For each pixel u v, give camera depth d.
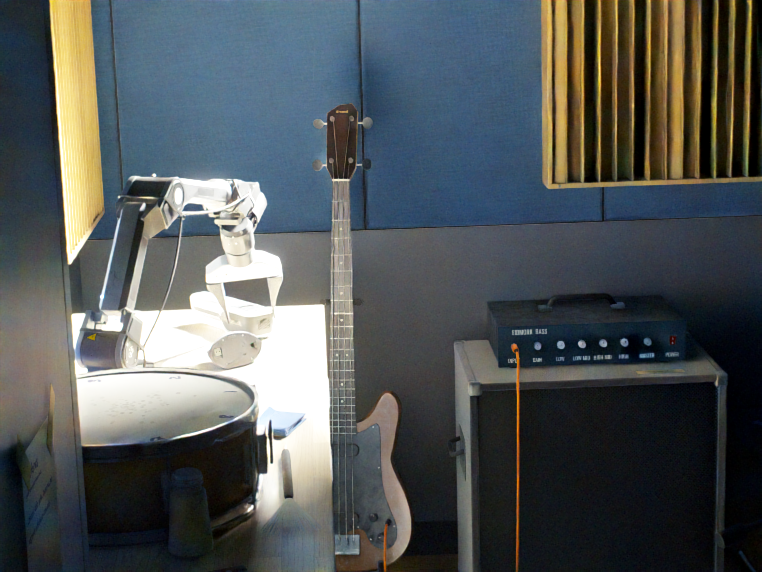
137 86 4.126
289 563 2.045
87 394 2.326
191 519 2.055
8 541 0.829
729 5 4.094
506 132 4.194
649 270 4.291
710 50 4.134
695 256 4.289
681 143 4.125
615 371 3.825
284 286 4.257
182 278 4.240
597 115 4.118
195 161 4.175
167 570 2.034
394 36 4.128
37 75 0.969
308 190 4.204
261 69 4.131
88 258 4.217
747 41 4.095
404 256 4.254
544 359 3.848
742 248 4.290
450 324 4.299
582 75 4.070
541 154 4.211
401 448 4.369
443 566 4.357
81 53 3.711
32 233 0.932
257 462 2.261
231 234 2.957
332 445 3.915
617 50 4.060
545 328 3.831
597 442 3.828
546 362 3.850
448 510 4.414
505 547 3.859
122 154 4.164
